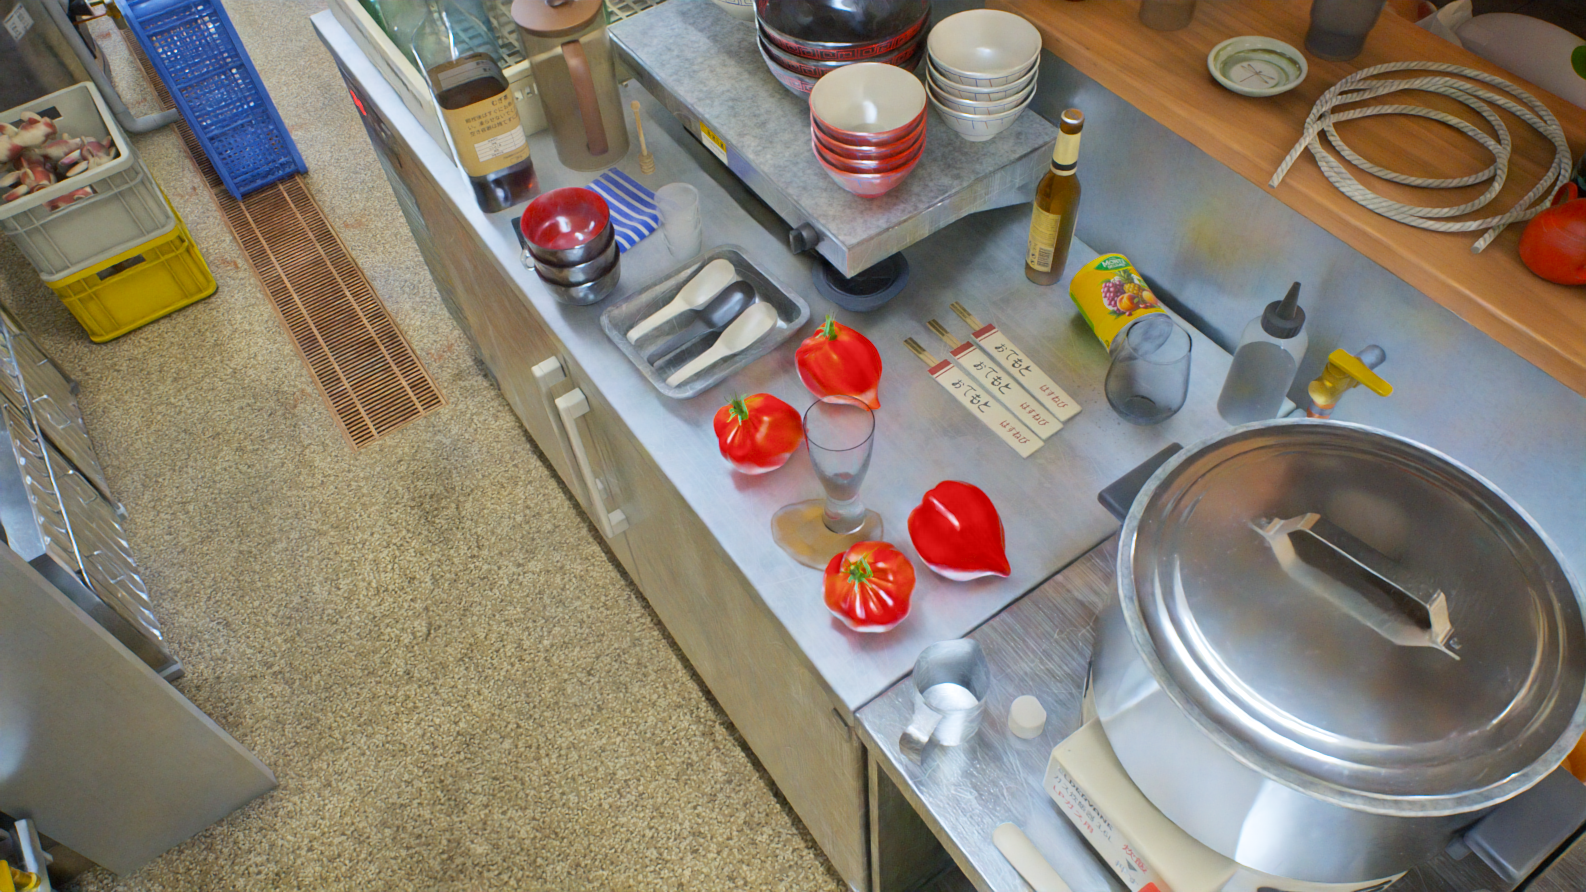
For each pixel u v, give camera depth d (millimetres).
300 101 3063
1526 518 796
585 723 1896
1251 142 1088
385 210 2756
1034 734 992
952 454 1194
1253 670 728
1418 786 683
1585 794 728
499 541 2135
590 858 1758
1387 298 1048
